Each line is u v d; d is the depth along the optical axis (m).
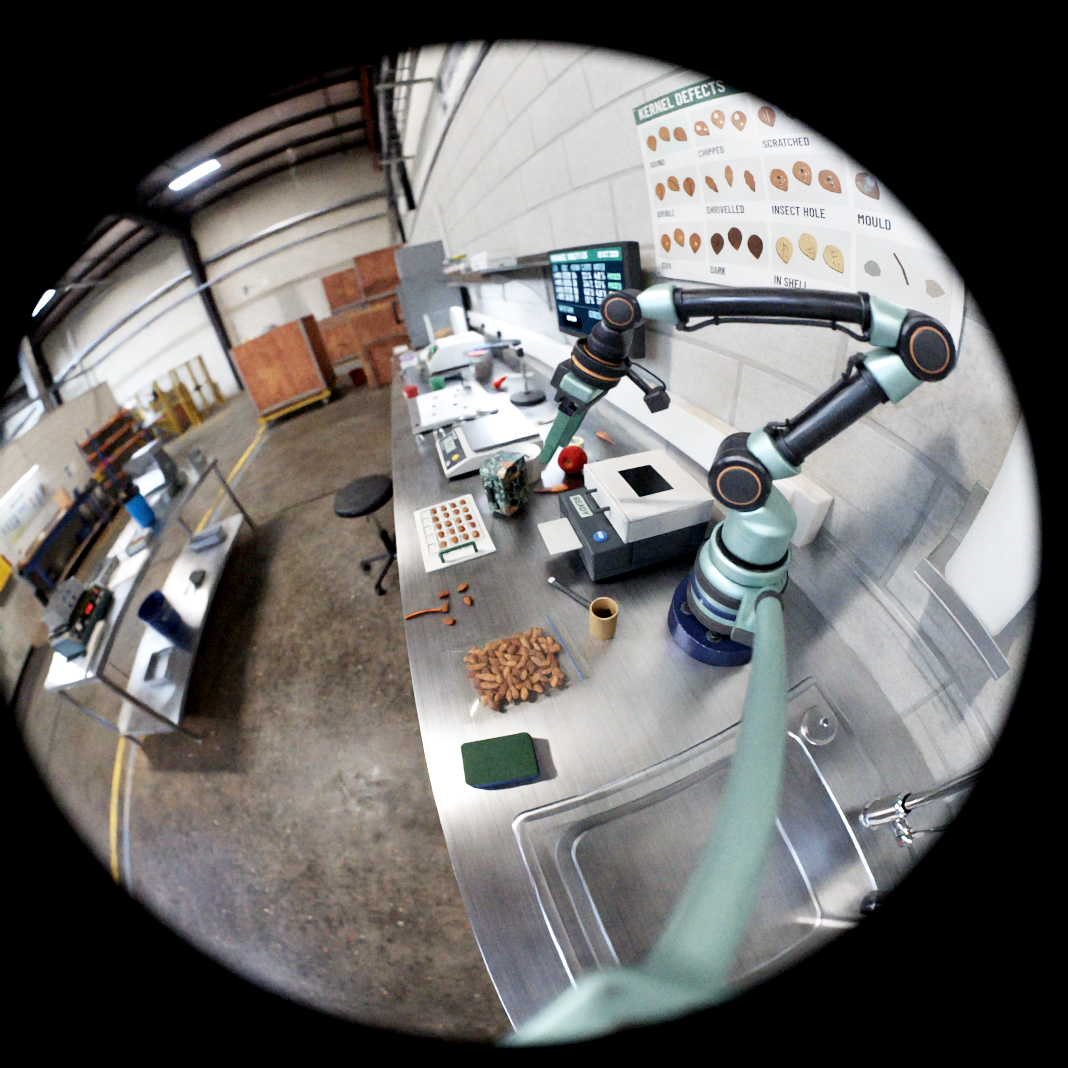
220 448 5.057
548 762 0.439
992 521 0.127
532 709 0.503
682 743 0.421
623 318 0.311
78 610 0.931
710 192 0.346
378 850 0.975
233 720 1.427
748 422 0.574
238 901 0.700
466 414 1.285
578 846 0.455
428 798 1.136
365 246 8.608
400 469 1.096
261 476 3.575
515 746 0.436
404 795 1.149
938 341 0.121
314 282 8.905
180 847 0.838
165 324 7.529
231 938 0.527
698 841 0.414
